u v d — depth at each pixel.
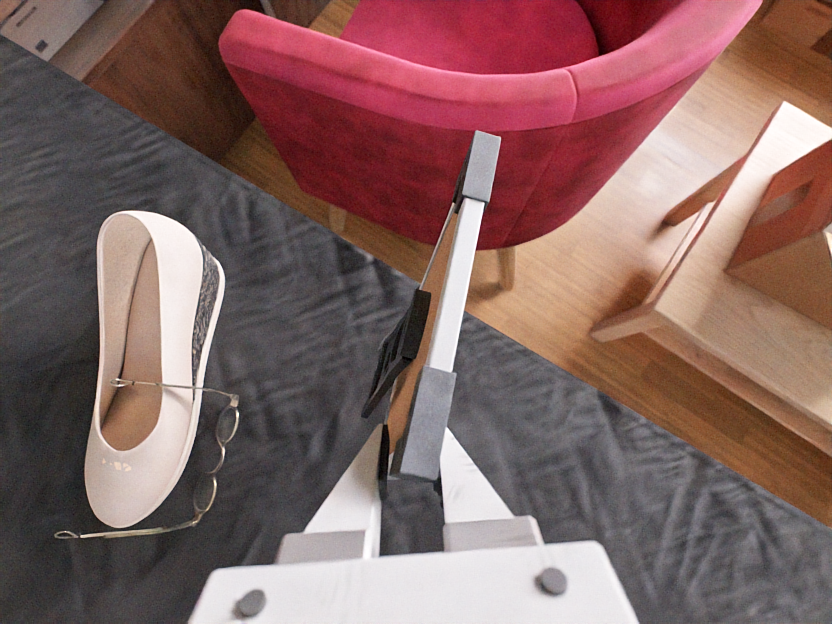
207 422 0.396
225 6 0.943
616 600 0.090
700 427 1.149
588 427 0.392
